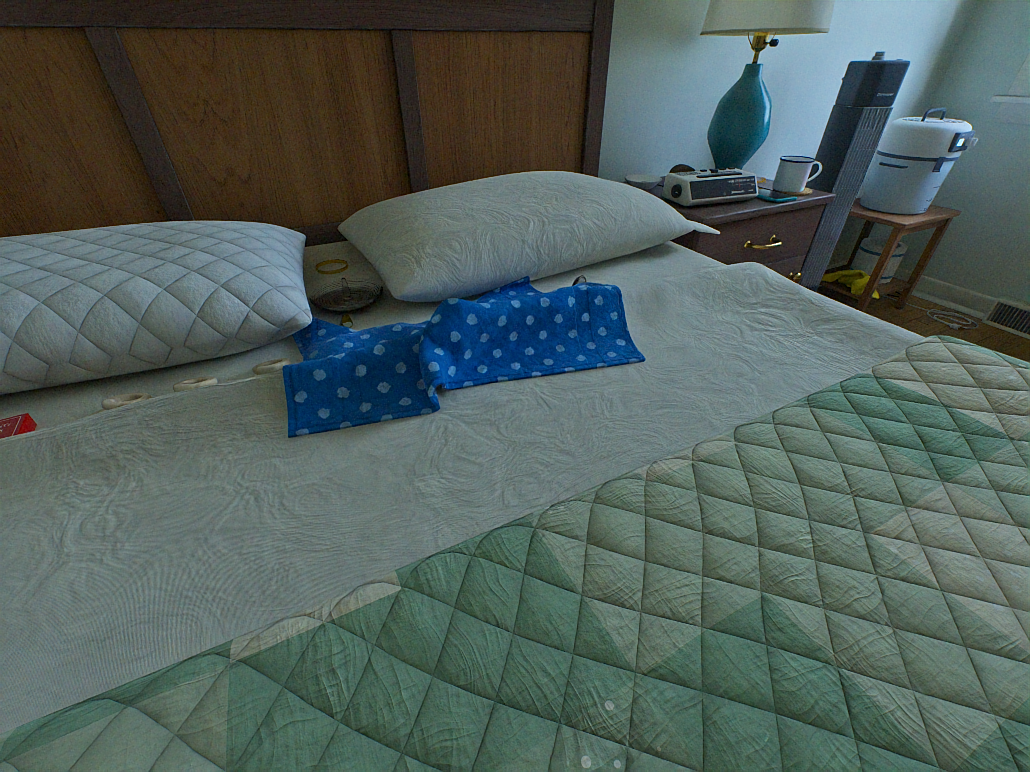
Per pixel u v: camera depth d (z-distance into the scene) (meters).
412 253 0.761
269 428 0.537
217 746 0.282
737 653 0.323
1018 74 1.706
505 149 1.194
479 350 0.630
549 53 1.118
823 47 1.549
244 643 0.337
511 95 1.130
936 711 0.294
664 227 0.949
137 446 0.494
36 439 0.457
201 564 0.404
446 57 1.027
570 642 0.329
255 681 0.313
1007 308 1.894
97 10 0.762
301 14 0.876
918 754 0.276
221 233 0.752
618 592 0.360
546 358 0.657
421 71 1.020
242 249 0.710
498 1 1.006
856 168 1.545
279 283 0.678
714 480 0.456
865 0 1.524
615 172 1.447
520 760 0.275
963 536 0.399
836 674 0.312
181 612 0.369
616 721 0.291
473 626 0.340
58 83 0.792
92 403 0.600
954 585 0.363
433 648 0.328
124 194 0.907
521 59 1.097
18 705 0.317
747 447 0.495
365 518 0.443
